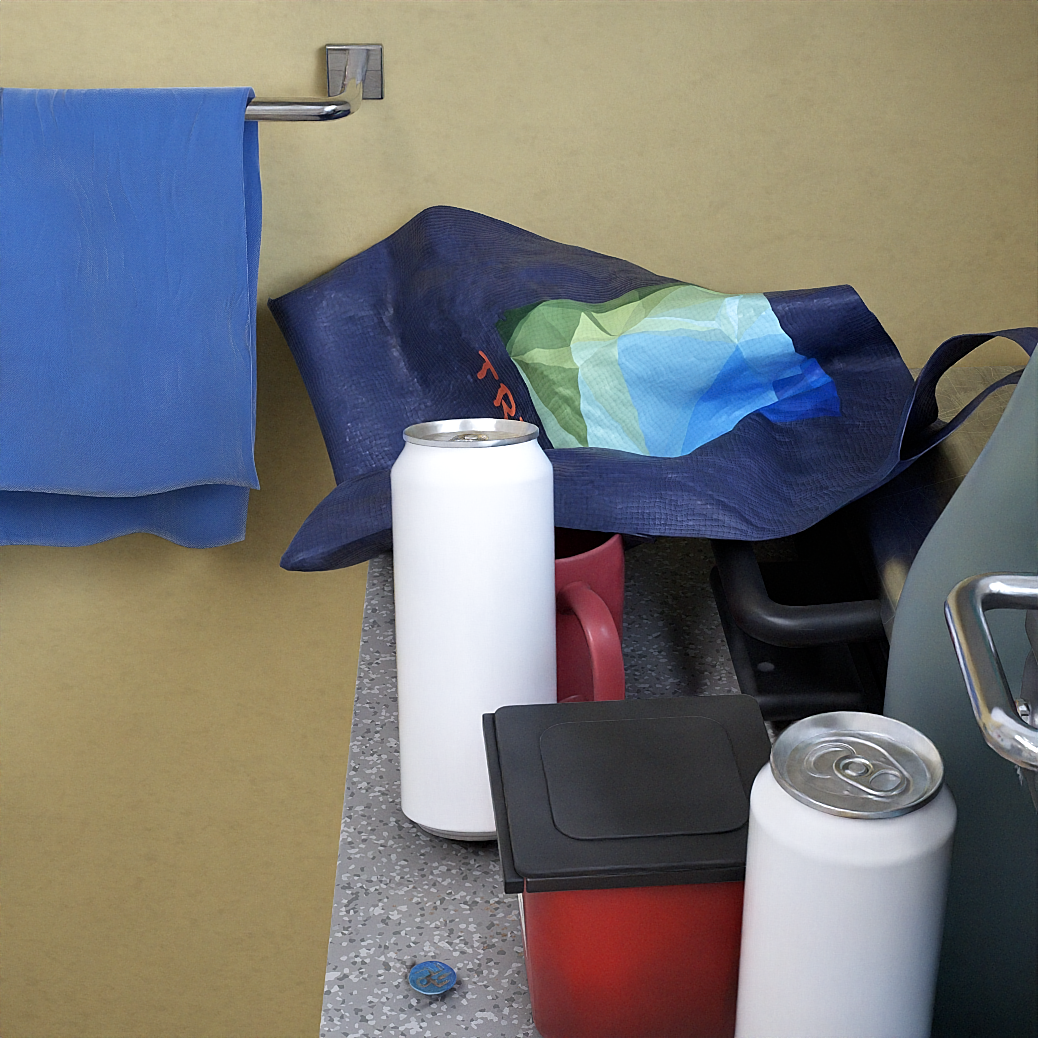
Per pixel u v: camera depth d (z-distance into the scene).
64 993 1.483
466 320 1.135
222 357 1.177
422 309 1.162
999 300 1.241
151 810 1.410
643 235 1.221
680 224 1.218
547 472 0.914
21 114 1.109
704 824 0.805
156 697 1.368
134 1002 1.487
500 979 0.882
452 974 0.873
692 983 0.825
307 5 1.158
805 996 0.735
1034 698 0.681
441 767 0.921
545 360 1.098
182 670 1.358
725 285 1.236
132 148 1.114
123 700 1.369
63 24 1.162
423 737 0.923
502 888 0.930
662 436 1.100
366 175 1.204
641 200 1.211
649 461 1.002
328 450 1.191
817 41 1.168
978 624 0.622
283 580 1.328
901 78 1.178
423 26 1.164
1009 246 1.225
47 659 1.354
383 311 1.199
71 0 1.156
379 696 1.050
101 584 1.328
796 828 0.712
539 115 1.187
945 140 1.195
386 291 1.201
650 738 0.850
